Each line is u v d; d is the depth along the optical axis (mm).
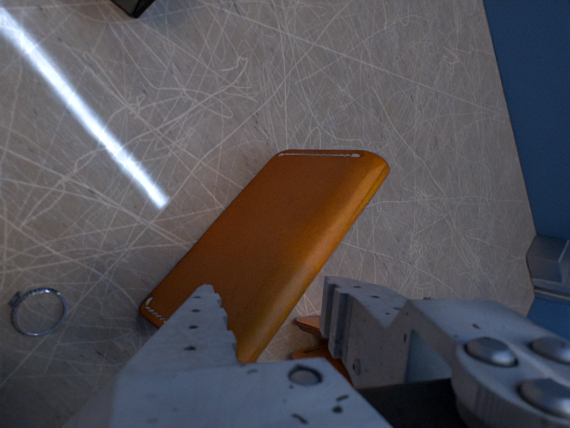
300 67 239
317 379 52
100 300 182
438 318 65
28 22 153
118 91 176
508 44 374
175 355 69
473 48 361
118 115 177
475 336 60
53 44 159
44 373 171
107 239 181
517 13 351
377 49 280
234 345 76
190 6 192
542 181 456
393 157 307
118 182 181
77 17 163
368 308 96
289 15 229
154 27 182
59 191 166
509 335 61
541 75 376
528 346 58
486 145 400
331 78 256
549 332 63
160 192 194
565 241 489
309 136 250
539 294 533
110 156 177
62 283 171
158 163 191
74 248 173
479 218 410
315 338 276
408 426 51
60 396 177
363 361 95
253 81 219
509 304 489
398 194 317
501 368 51
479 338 56
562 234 492
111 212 181
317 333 238
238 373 52
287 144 240
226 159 215
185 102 196
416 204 334
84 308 178
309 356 259
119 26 173
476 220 407
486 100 389
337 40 255
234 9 207
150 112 186
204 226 211
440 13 322
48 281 168
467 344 57
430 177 343
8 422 165
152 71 184
